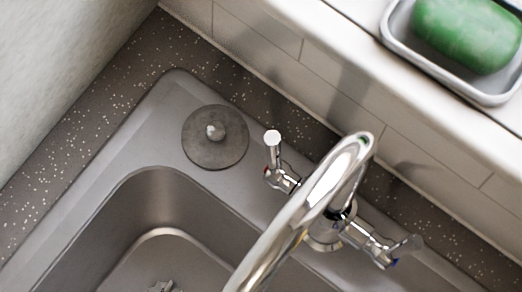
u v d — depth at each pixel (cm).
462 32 79.9
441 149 91.5
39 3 83.2
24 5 81.1
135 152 103.6
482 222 99.3
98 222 104.6
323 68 93.9
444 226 102.0
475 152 81.9
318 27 83.8
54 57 93.1
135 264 119.5
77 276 109.9
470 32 79.9
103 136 104.3
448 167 93.8
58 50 92.9
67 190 102.6
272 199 102.4
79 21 92.7
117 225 110.7
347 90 94.5
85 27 94.9
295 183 96.5
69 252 102.6
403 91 82.6
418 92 82.5
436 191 100.5
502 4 83.1
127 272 119.3
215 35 105.1
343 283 100.4
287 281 109.4
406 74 82.8
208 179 102.9
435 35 80.3
